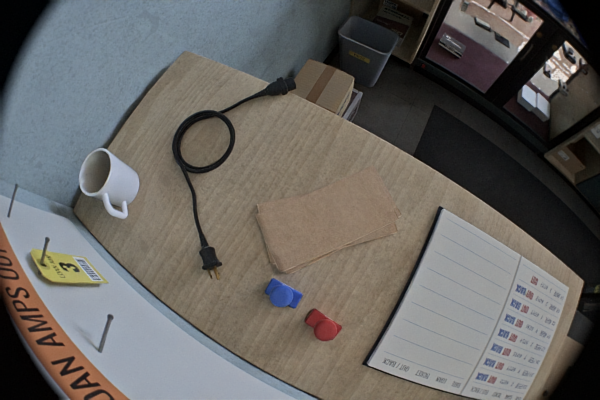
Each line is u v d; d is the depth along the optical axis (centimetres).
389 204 44.2
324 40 135.9
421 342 37.6
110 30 35.2
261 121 48.8
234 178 46.1
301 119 48.8
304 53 123.4
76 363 13.2
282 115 49.1
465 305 38.9
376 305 40.7
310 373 37.9
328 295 41.3
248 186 45.8
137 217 44.4
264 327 40.0
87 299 22.8
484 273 40.1
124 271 41.3
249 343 39.3
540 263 41.3
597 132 95.7
